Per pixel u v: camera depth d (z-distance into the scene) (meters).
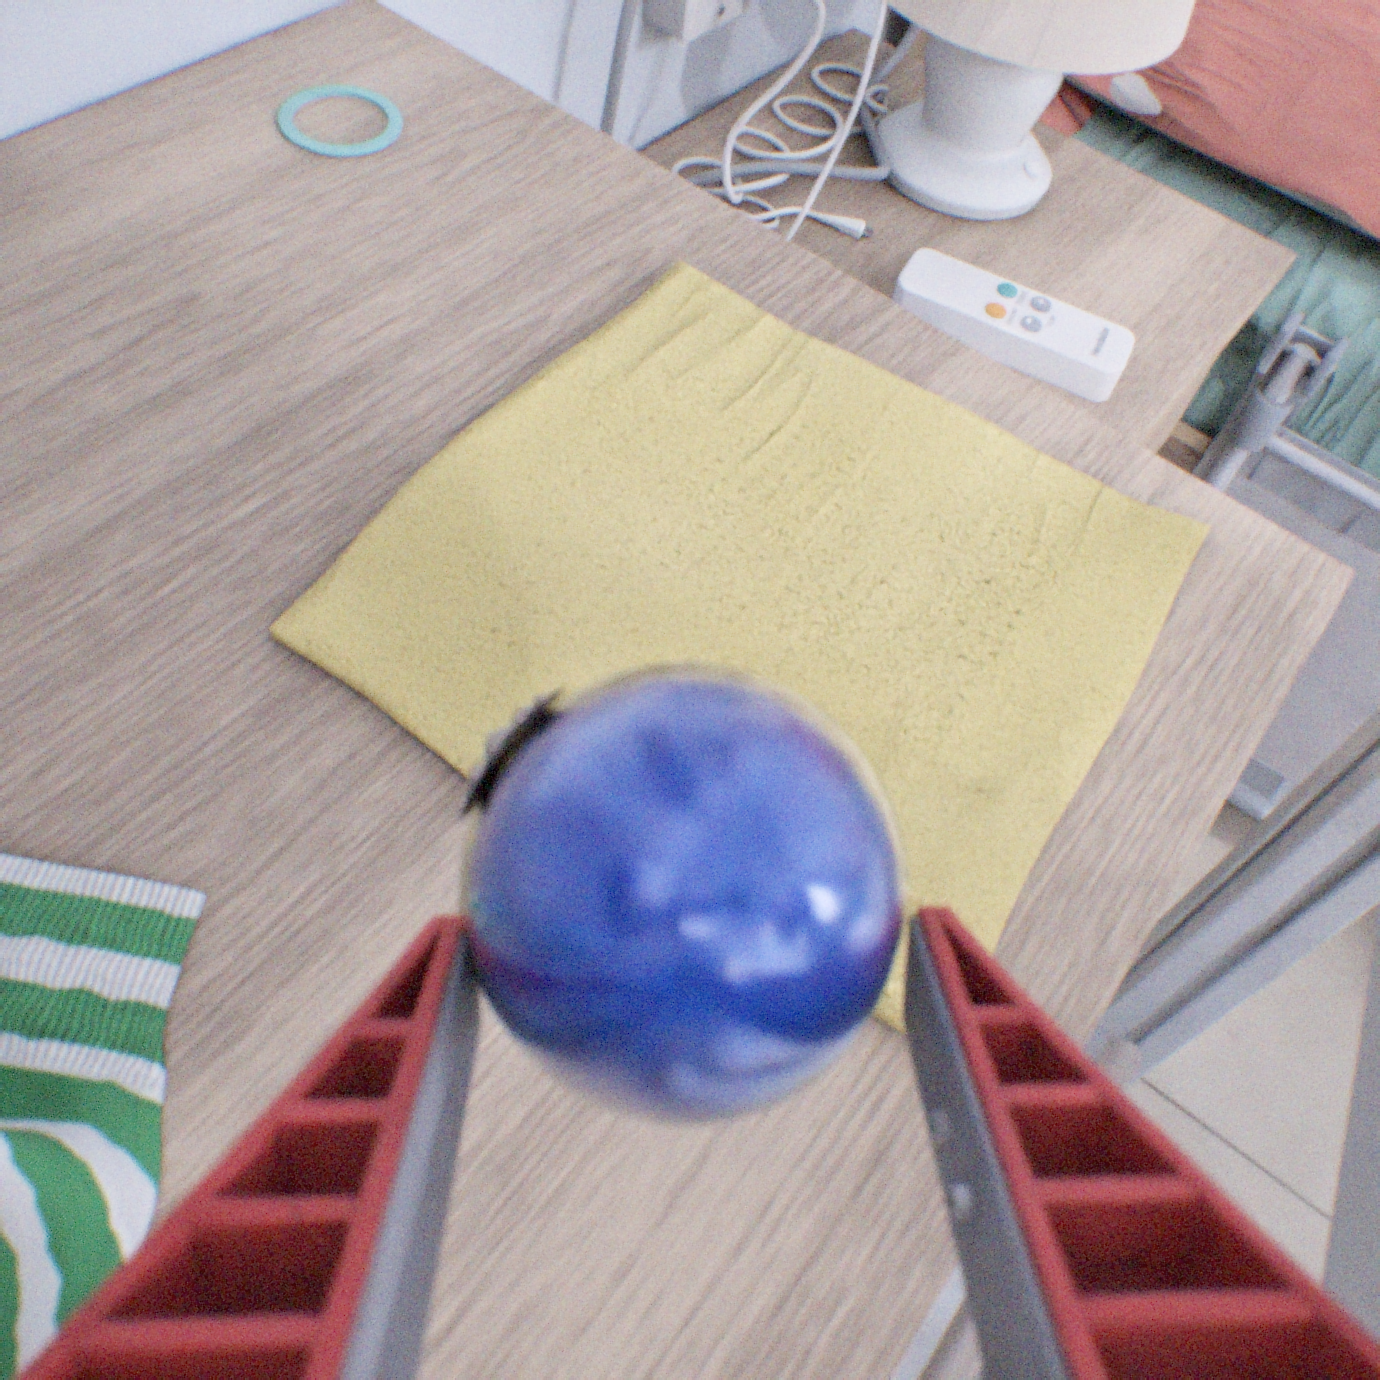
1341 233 1.025
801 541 0.393
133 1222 0.256
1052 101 1.060
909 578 0.390
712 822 0.119
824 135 0.855
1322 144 0.952
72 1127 0.262
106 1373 0.098
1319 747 1.131
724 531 0.391
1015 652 0.376
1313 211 1.040
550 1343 0.257
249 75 0.509
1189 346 0.773
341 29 0.539
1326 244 1.011
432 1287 0.125
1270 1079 1.115
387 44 0.537
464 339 0.433
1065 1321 0.097
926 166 0.813
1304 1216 1.047
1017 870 0.332
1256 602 0.411
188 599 0.353
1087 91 1.033
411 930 0.304
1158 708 0.378
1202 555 0.420
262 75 0.510
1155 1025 0.629
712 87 0.862
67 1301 0.247
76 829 0.308
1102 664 0.378
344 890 0.308
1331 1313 0.098
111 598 0.349
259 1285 0.111
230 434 0.392
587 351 0.429
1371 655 1.087
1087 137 1.063
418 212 0.471
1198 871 1.234
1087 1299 0.100
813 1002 0.121
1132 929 0.332
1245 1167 1.064
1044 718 0.364
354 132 0.496
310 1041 0.286
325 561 0.367
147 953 0.290
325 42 0.531
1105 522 0.416
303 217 0.460
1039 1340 0.099
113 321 0.414
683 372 0.430
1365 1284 0.302
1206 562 0.419
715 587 0.377
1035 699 0.367
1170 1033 0.618
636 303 0.449
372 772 0.328
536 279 0.458
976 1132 0.119
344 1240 0.109
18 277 0.420
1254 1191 1.053
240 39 0.532
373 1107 0.121
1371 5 1.001
